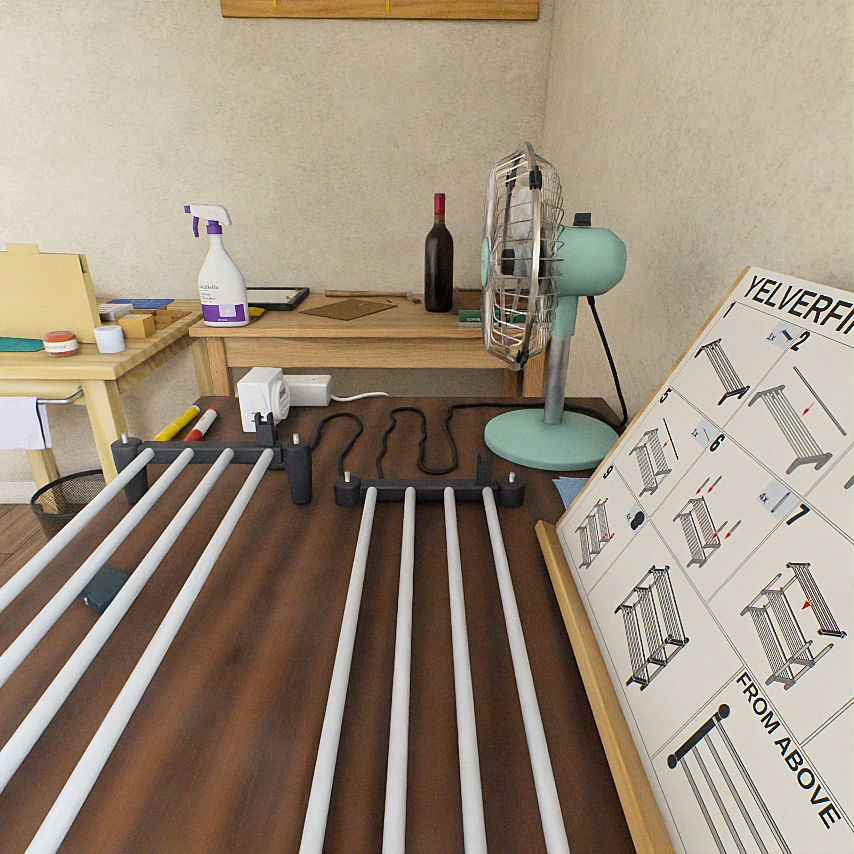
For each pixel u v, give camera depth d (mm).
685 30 737
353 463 763
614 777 349
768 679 306
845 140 456
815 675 284
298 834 332
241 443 648
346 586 533
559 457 744
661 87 811
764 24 565
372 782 361
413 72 1561
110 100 1584
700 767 319
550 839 309
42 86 1570
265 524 628
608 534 503
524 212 725
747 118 594
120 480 571
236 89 1574
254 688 427
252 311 1478
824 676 280
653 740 357
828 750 264
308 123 1608
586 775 366
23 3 1495
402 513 650
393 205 1695
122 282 1781
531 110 1598
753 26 584
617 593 455
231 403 962
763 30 567
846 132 455
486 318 745
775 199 546
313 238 1732
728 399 438
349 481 664
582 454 750
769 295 449
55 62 1547
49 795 353
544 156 1604
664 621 394
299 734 392
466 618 496
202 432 825
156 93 1577
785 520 341
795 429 365
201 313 1599
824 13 481
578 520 560
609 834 333
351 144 1630
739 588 350
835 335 370
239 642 469
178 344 1587
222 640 470
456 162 1650
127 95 1579
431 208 1699
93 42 1530
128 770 367
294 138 1623
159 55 1542
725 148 637
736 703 317
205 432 842
